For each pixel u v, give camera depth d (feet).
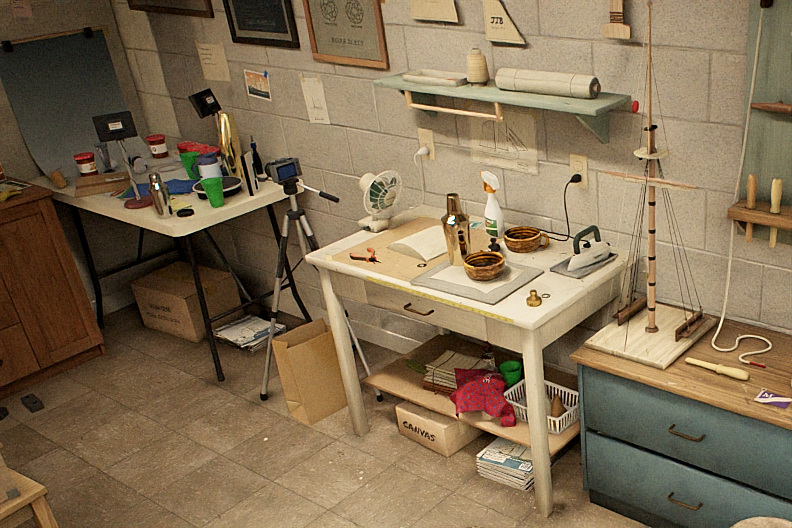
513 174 10.007
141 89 13.717
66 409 11.816
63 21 12.696
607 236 9.618
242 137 12.733
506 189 10.174
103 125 11.032
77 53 12.887
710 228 8.800
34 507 8.123
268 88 11.855
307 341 11.324
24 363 12.127
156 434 11.192
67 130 13.044
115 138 11.109
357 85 10.839
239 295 14.754
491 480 10.068
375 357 12.725
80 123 13.174
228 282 13.584
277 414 11.489
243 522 9.595
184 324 13.293
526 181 9.940
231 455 10.717
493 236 9.892
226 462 10.593
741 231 8.481
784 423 7.444
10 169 12.635
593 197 9.486
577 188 9.558
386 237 10.093
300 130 11.885
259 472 10.388
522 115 9.525
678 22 8.004
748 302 8.937
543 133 9.488
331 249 9.844
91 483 10.334
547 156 9.615
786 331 8.829
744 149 7.928
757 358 8.366
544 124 9.433
